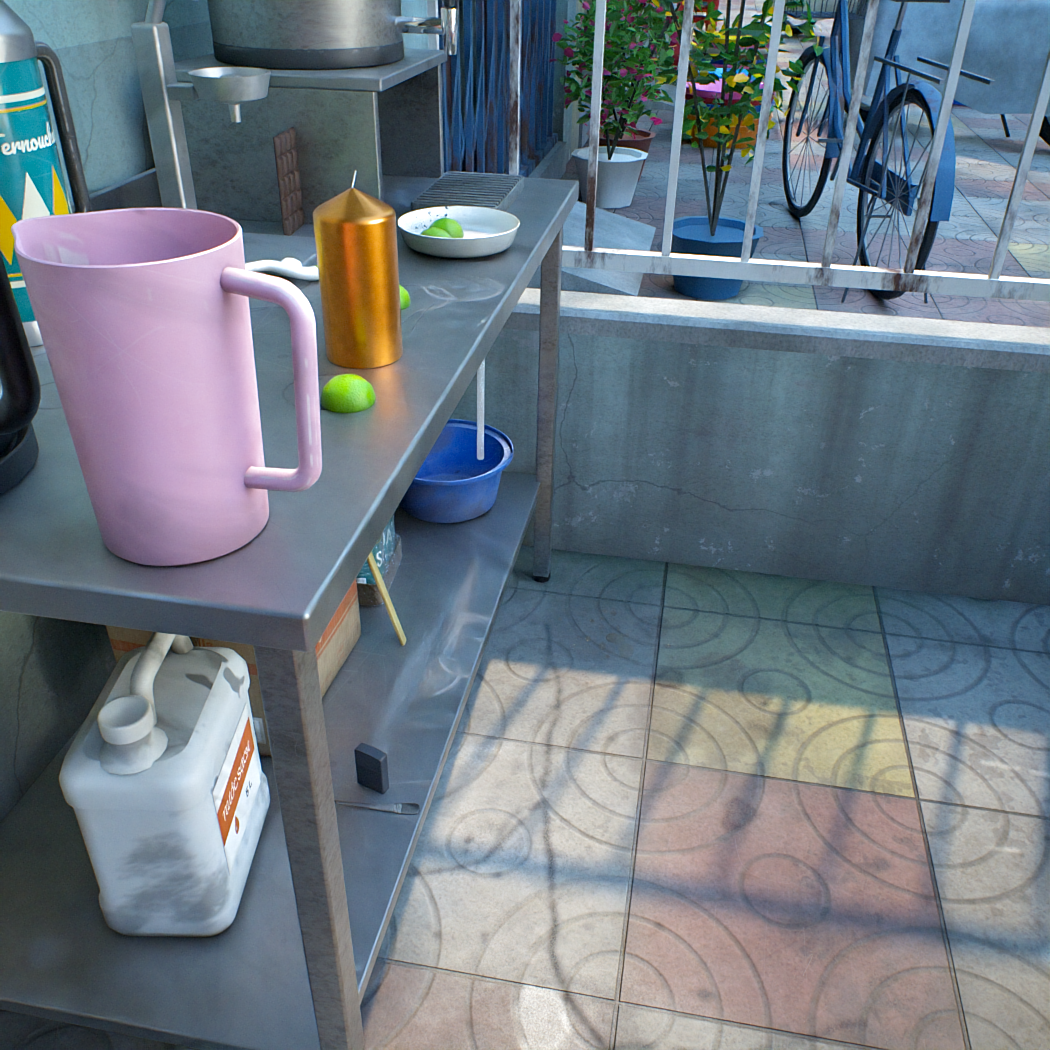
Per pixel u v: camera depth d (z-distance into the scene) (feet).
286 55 3.965
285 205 3.942
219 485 1.932
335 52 3.995
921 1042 3.665
